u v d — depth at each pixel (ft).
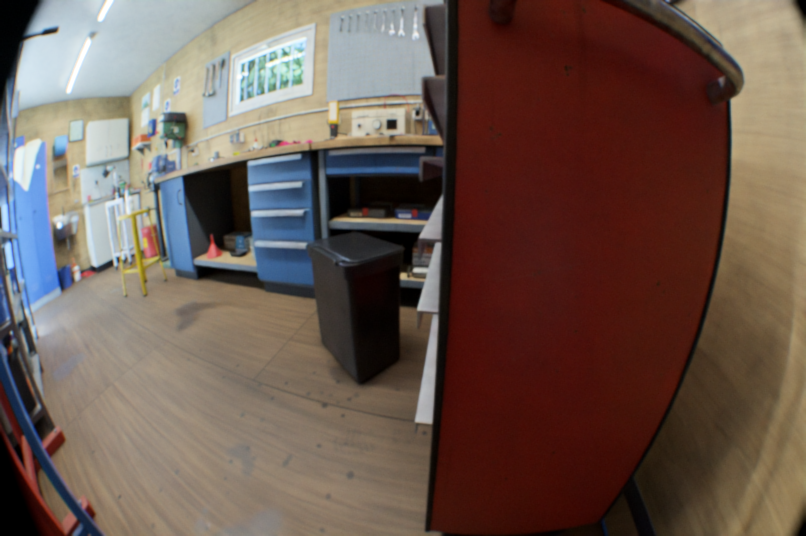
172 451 1.830
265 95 6.490
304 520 1.720
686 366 0.798
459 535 1.716
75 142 4.082
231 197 7.582
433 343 1.915
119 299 4.536
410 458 2.451
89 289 4.650
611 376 0.881
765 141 0.473
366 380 3.506
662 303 0.763
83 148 4.723
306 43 5.928
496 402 0.983
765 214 0.570
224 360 3.476
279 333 4.359
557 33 0.600
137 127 7.458
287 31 5.850
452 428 1.053
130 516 0.901
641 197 0.687
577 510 1.161
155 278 6.144
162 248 7.866
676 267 0.716
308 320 4.840
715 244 0.644
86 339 2.636
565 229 0.768
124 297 4.696
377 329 3.410
